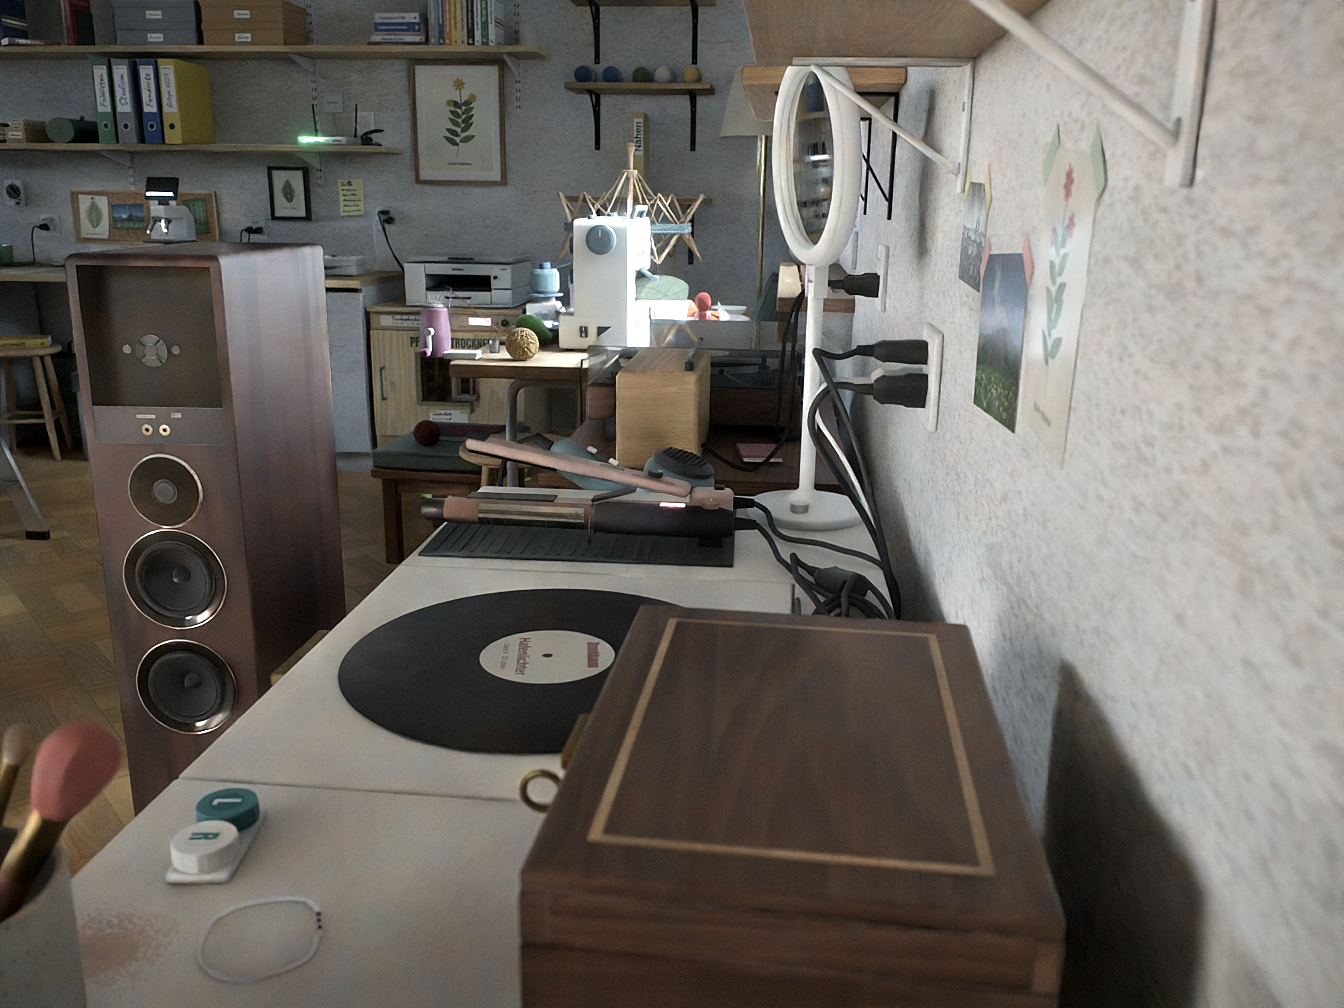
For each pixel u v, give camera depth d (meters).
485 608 0.931
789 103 1.170
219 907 0.542
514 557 1.064
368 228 4.783
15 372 4.862
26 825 0.405
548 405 4.787
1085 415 0.516
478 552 1.075
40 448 4.834
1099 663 0.479
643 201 4.339
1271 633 0.316
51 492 4.138
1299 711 0.297
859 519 1.196
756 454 1.596
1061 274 0.566
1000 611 0.688
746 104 4.187
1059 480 0.558
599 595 0.965
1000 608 0.689
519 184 4.672
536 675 0.803
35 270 4.532
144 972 0.496
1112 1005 0.442
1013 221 0.696
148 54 4.507
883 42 0.783
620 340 2.530
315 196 4.769
